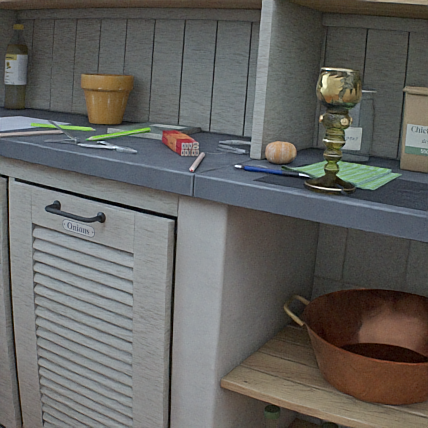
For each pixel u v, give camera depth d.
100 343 1.177
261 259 1.163
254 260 1.135
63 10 1.723
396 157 1.333
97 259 1.149
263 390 1.050
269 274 1.210
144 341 1.107
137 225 1.077
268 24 1.137
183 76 1.566
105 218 1.110
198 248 1.043
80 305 1.183
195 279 1.055
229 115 1.516
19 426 1.372
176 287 1.076
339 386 1.050
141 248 1.080
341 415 0.978
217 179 0.974
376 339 1.265
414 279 1.356
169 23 1.567
